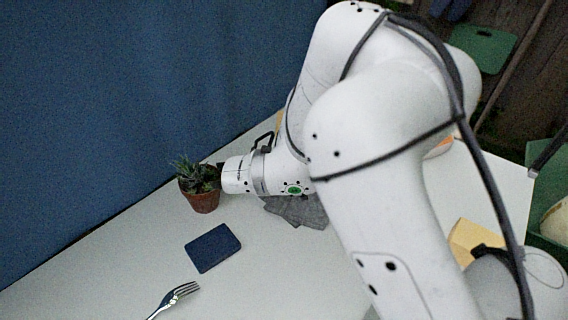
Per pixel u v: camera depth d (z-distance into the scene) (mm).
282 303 495
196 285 511
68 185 508
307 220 613
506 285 229
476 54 2051
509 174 766
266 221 619
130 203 631
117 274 518
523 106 2020
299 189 435
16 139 416
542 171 1384
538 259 245
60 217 523
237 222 614
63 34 401
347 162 171
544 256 248
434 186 720
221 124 752
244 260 550
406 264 169
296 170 420
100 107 486
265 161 438
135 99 536
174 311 477
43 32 384
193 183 563
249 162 445
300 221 609
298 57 903
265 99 854
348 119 169
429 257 163
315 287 518
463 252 543
